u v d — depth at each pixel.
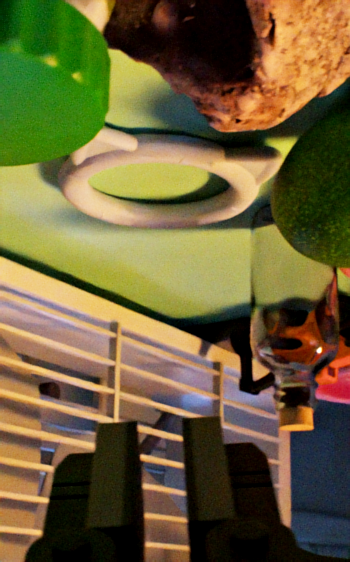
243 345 0.637
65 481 0.161
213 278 0.573
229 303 0.619
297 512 0.999
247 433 0.680
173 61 0.268
